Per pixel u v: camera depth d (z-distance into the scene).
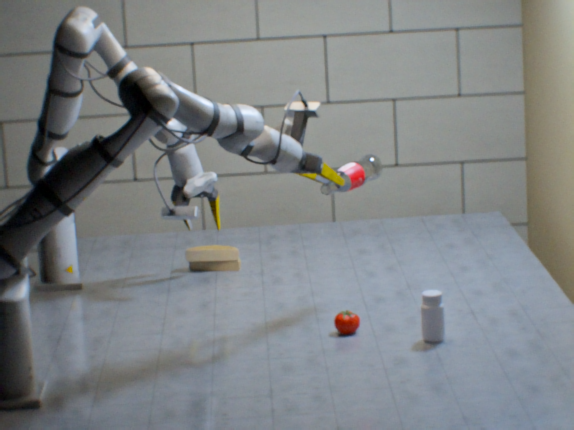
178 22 4.642
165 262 4.147
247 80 4.678
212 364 3.264
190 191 3.781
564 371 3.085
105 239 4.449
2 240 2.983
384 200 4.753
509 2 4.632
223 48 4.658
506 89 4.685
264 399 3.030
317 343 3.368
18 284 3.066
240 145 3.239
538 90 4.417
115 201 4.751
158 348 3.396
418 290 3.736
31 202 2.980
